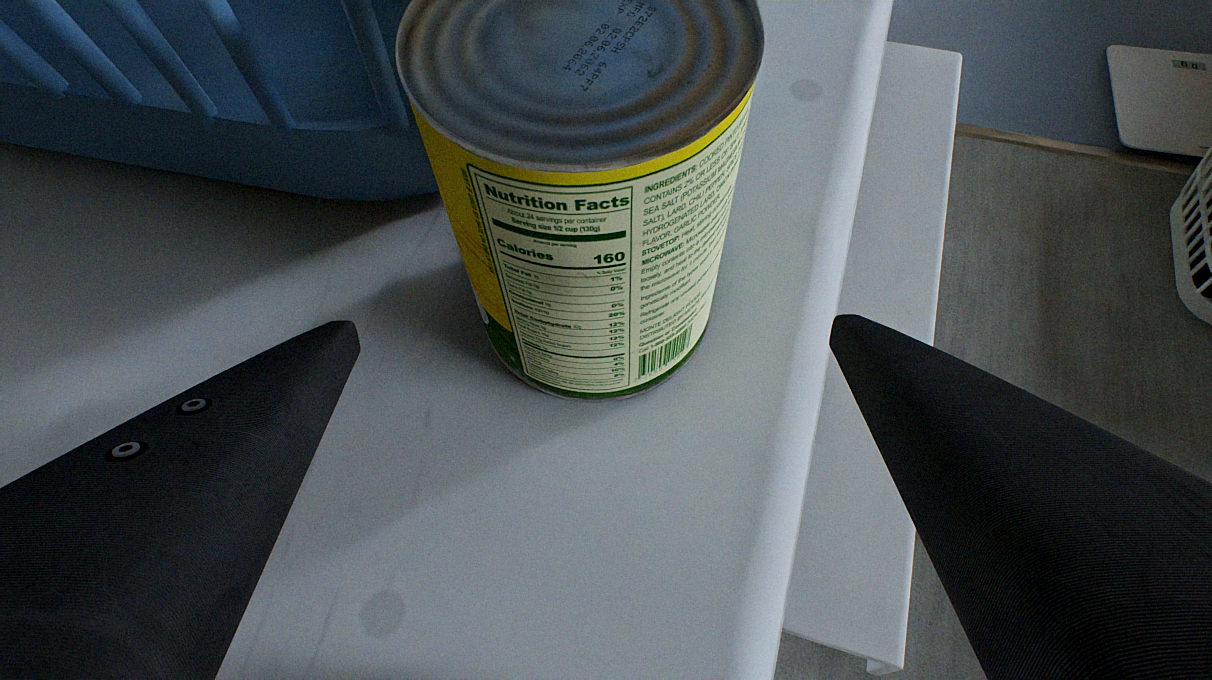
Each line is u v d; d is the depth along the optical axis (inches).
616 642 7.16
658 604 7.33
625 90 5.52
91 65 8.15
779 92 11.05
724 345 8.83
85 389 8.83
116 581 2.84
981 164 54.65
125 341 9.16
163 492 3.32
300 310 9.31
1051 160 54.59
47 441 8.50
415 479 8.10
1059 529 3.04
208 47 11.74
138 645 2.74
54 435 8.53
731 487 7.92
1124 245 50.41
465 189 5.74
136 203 10.34
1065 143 55.24
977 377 4.26
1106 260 49.83
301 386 4.31
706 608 7.29
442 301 9.31
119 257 9.85
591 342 7.24
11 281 9.70
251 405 4.04
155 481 3.39
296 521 7.90
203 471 3.48
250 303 9.39
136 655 2.72
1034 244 50.73
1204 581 2.75
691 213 5.97
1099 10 63.01
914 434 3.91
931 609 38.83
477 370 8.77
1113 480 3.33
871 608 7.87
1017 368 45.90
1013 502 3.23
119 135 9.66
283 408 4.08
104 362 9.02
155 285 9.59
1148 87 56.76
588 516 7.81
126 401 8.73
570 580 7.48
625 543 7.65
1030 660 2.89
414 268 9.59
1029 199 52.78
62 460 3.58
